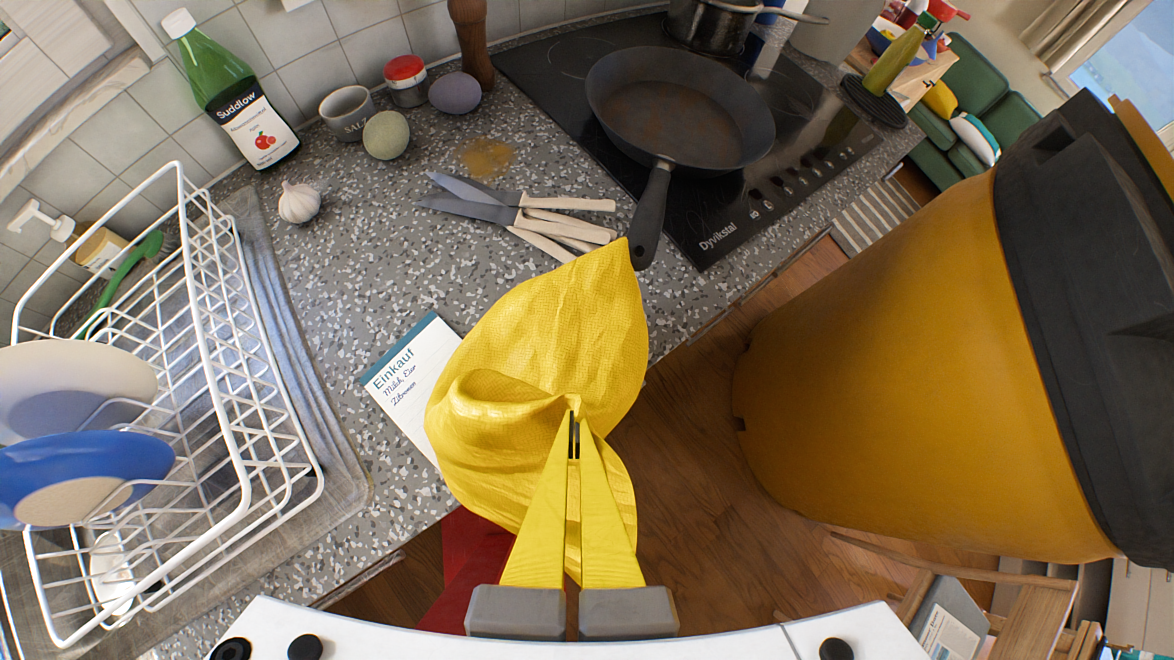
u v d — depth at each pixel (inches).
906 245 24.74
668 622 2.33
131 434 7.05
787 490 41.16
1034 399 13.31
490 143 17.31
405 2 14.96
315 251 14.46
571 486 8.98
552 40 20.82
